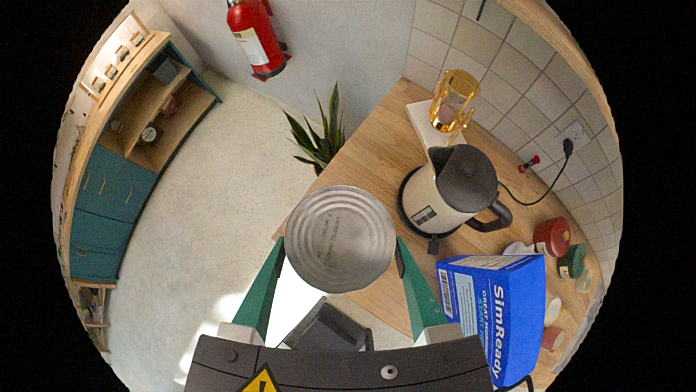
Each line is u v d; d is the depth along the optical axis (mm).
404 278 143
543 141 425
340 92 990
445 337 89
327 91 1054
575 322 377
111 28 506
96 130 798
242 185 1590
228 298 1422
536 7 104
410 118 599
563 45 93
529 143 476
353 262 157
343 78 871
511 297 211
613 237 261
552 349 317
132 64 889
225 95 1801
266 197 1554
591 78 78
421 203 422
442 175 345
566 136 336
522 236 506
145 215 1631
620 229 187
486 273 276
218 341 72
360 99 941
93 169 893
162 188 1665
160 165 1583
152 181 1534
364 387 60
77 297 748
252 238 1501
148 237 1581
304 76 1047
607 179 247
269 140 1647
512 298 211
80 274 875
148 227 1602
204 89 1690
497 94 442
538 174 529
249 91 1778
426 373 62
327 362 69
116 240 1356
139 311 1435
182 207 1603
